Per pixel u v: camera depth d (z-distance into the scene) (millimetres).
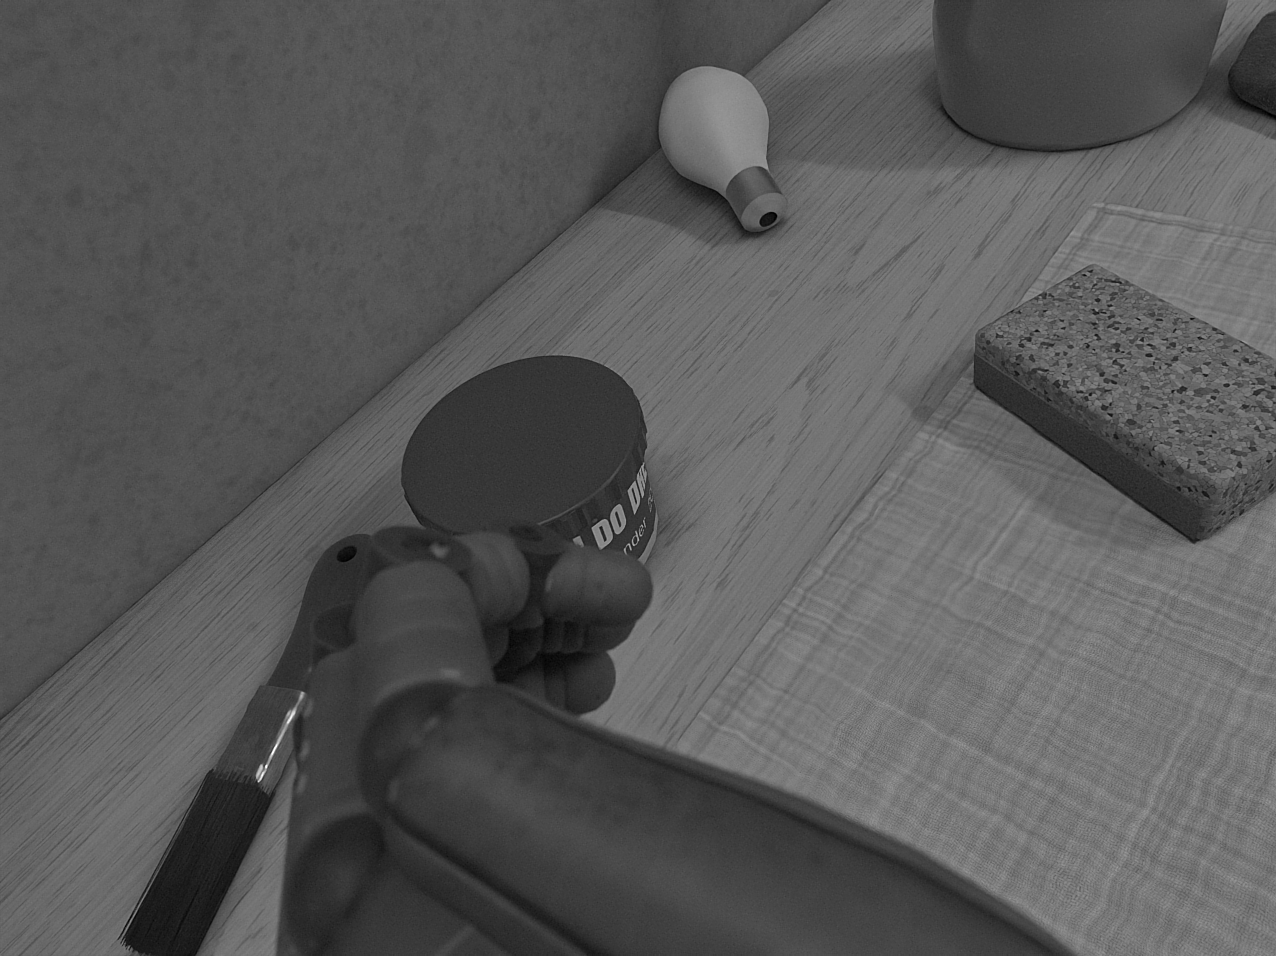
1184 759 290
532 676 175
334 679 132
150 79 375
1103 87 471
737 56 636
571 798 84
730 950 75
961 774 302
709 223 535
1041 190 487
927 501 374
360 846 102
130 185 382
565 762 87
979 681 321
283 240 439
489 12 480
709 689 343
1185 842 275
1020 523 358
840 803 305
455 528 337
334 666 135
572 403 367
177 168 394
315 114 430
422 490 354
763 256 504
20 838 369
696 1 589
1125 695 306
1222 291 411
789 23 665
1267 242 425
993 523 361
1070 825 285
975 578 347
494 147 511
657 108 595
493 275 541
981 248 468
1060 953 76
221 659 405
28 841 367
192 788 366
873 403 417
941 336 434
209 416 442
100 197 376
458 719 91
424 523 348
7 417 378
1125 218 456
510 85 505
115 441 413
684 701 342
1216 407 335
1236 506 328
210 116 396
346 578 398
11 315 367
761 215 500
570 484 338
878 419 410
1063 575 340
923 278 463
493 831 84
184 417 433
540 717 92
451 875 86
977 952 74
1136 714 302
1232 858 269
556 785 85
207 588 435
